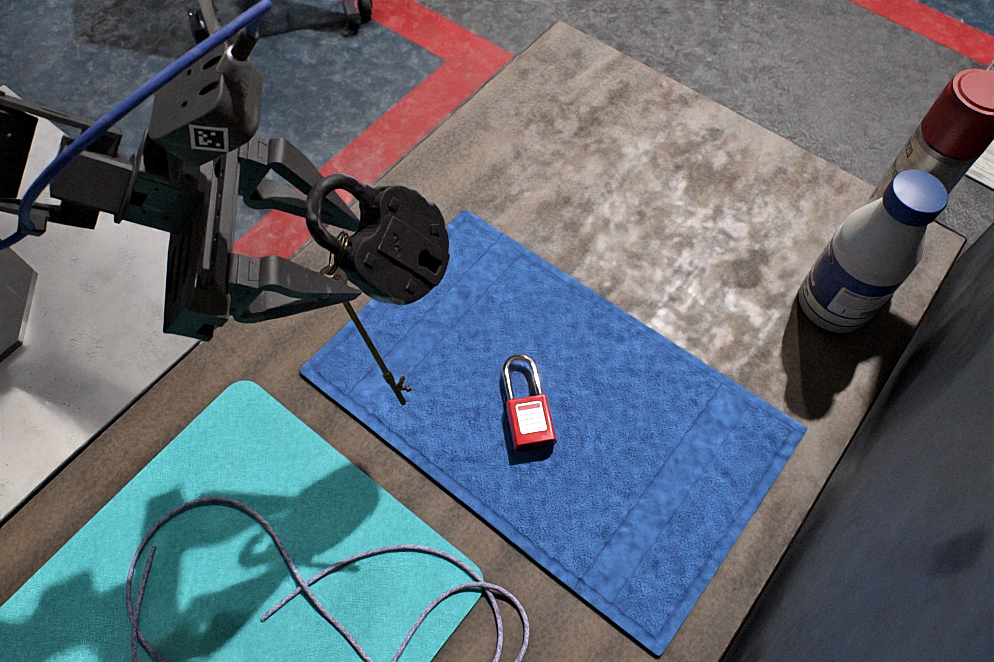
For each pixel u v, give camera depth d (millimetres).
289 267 426
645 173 809
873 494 527
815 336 713
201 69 344
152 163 379
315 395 683
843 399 682
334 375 688
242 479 642
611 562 608
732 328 717
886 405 682
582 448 655
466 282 736
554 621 590
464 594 597
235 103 337
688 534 619
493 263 747
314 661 573
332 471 645
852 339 712
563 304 725
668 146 827
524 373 689
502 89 868
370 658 572
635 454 652
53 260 784
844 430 668
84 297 762
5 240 384
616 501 632
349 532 620
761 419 668
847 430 668
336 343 704
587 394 679
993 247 680
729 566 611
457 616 589
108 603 592
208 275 412
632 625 585
